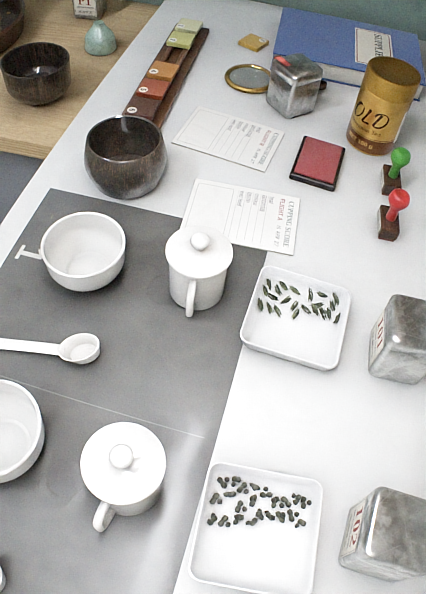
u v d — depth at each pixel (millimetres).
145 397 539
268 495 482
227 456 510
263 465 508
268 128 794
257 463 508
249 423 531
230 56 912
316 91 797
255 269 641
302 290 624
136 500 412
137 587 436
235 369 564
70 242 617
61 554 446
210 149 756
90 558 446
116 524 465
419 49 927
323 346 584
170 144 760
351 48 901
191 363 564
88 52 972
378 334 556
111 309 594
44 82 816
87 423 518
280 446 520
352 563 428
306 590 432
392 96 689
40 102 849
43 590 427
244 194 708
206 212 684
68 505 471
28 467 454
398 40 939
